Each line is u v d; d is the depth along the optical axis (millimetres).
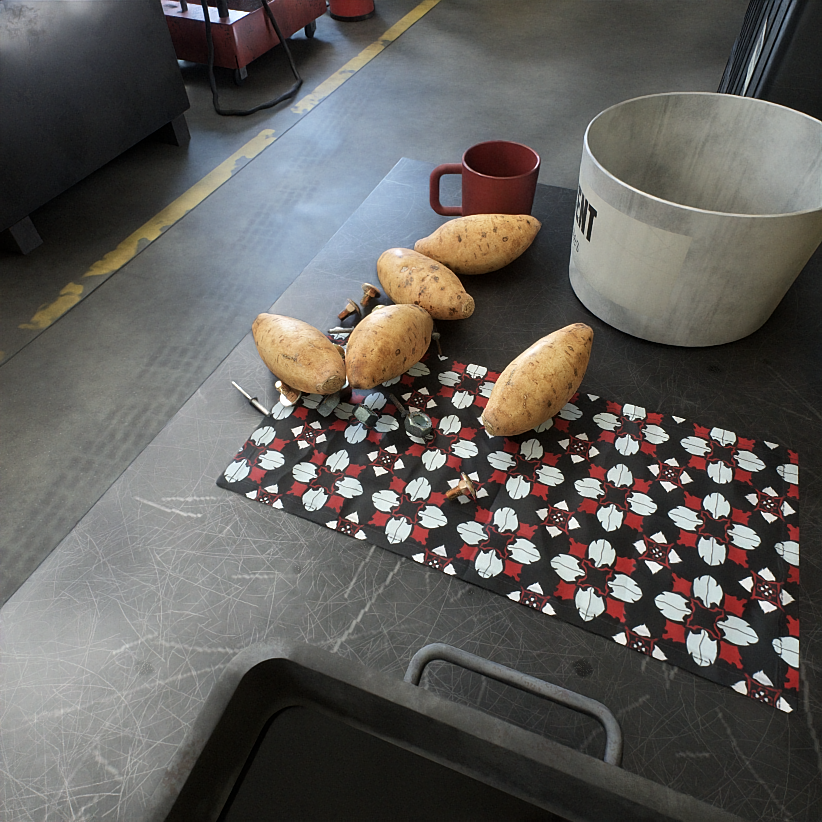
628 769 318
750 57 920
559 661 353
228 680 306
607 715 299
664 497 423
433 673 350
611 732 295
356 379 443
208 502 427
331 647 360
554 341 448
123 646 363
